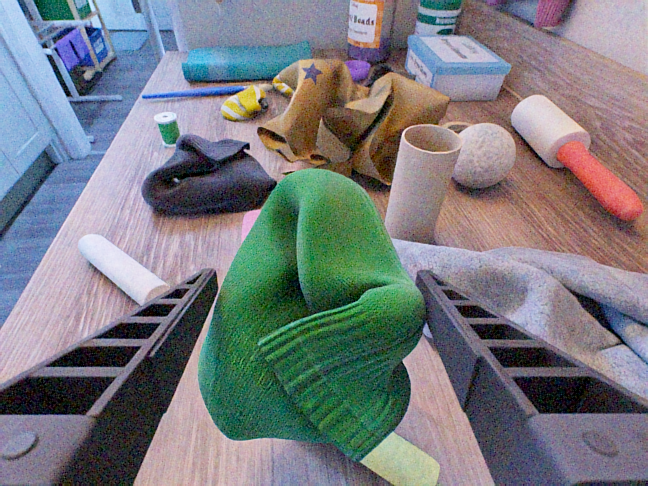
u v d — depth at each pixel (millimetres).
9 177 1597
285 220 131
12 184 1612
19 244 1554
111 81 2911
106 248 269
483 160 329
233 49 638
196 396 212
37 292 264
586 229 331
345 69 386
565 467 54
